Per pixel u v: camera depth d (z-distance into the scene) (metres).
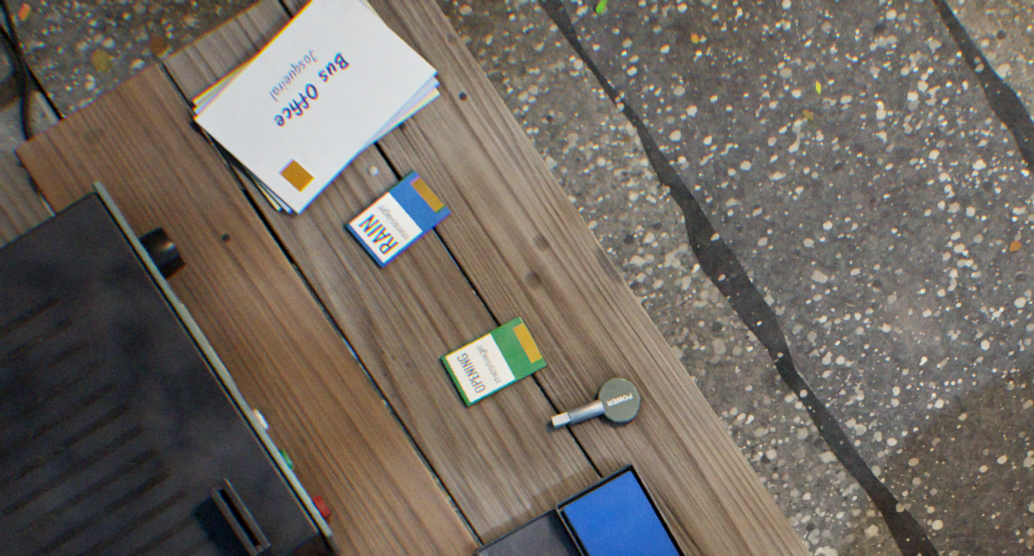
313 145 2.435
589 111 3.251
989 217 3.265
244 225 2.430
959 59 3.291
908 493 3.211
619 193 3.239
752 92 3.268
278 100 2.438
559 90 3.252
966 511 3.213
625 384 2.423
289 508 2.298
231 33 2.454
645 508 2.403
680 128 3.255
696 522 2.419
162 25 3.231
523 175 2.453
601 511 2.400
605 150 3.246
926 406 3.228
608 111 3.253
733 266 3.235
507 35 3.257
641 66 3.263
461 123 2.456
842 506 3.204
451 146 2.452
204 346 2.311
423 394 2.419
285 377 2.413
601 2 3.270
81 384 2.301
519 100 3.247
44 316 2.307
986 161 3.275
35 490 2.285
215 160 2.436
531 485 2.414
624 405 2.420
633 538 2.399
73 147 2.429
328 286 2.427
